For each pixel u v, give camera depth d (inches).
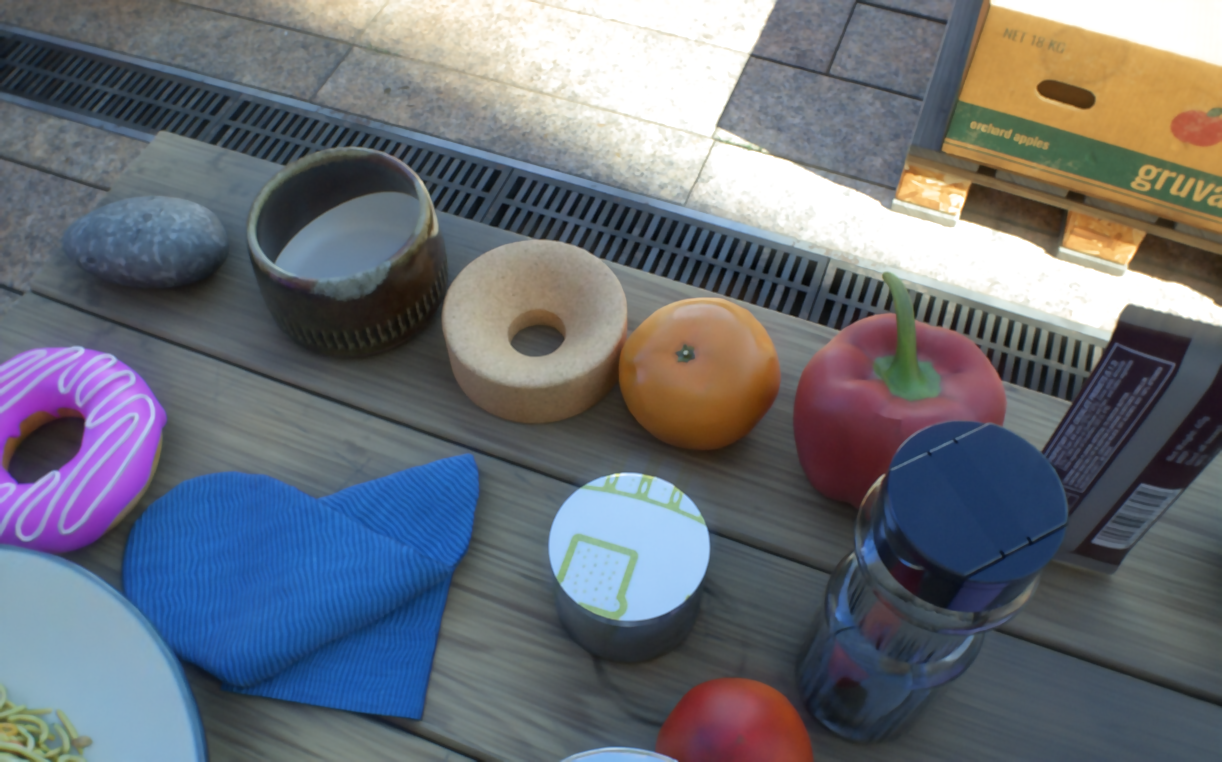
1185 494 18.03
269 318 20.22
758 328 17.89
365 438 18.76
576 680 16.37
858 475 16.31
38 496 16.57
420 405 19.13
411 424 19.00
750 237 60.51
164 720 14.64
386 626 16.70
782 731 14.09
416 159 64.13
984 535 10.86
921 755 15.68
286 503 17.36
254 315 20.27
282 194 19.49
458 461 17.77
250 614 16.37
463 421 18.94
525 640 16.72
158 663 14.89
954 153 55.81
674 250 60.01
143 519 17.73
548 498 18.09
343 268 20.52
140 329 20.23
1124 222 55.57
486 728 15.96
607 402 19.14
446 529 17.34
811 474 17.14
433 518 17.44
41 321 20.24
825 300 58.31
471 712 16.10
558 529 15.63
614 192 62.45
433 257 18.99
